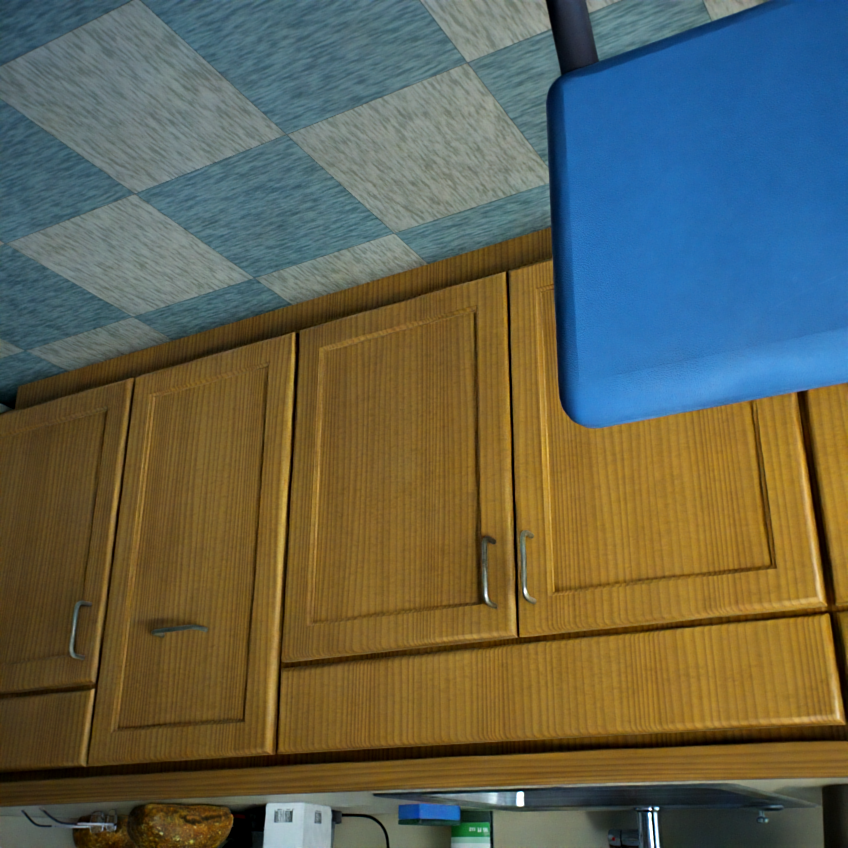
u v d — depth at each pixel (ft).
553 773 4.549
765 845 5.843
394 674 5.167
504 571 5.043
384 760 4.986
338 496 5.736
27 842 7.472
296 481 5.891
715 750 4.247
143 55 4.721
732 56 1.587
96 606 6.358
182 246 6.155
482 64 4.754
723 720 4.319
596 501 4.948
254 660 5.623
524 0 4.409
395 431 5.687
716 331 1.448
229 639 5.789
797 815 5.812
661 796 5.782
